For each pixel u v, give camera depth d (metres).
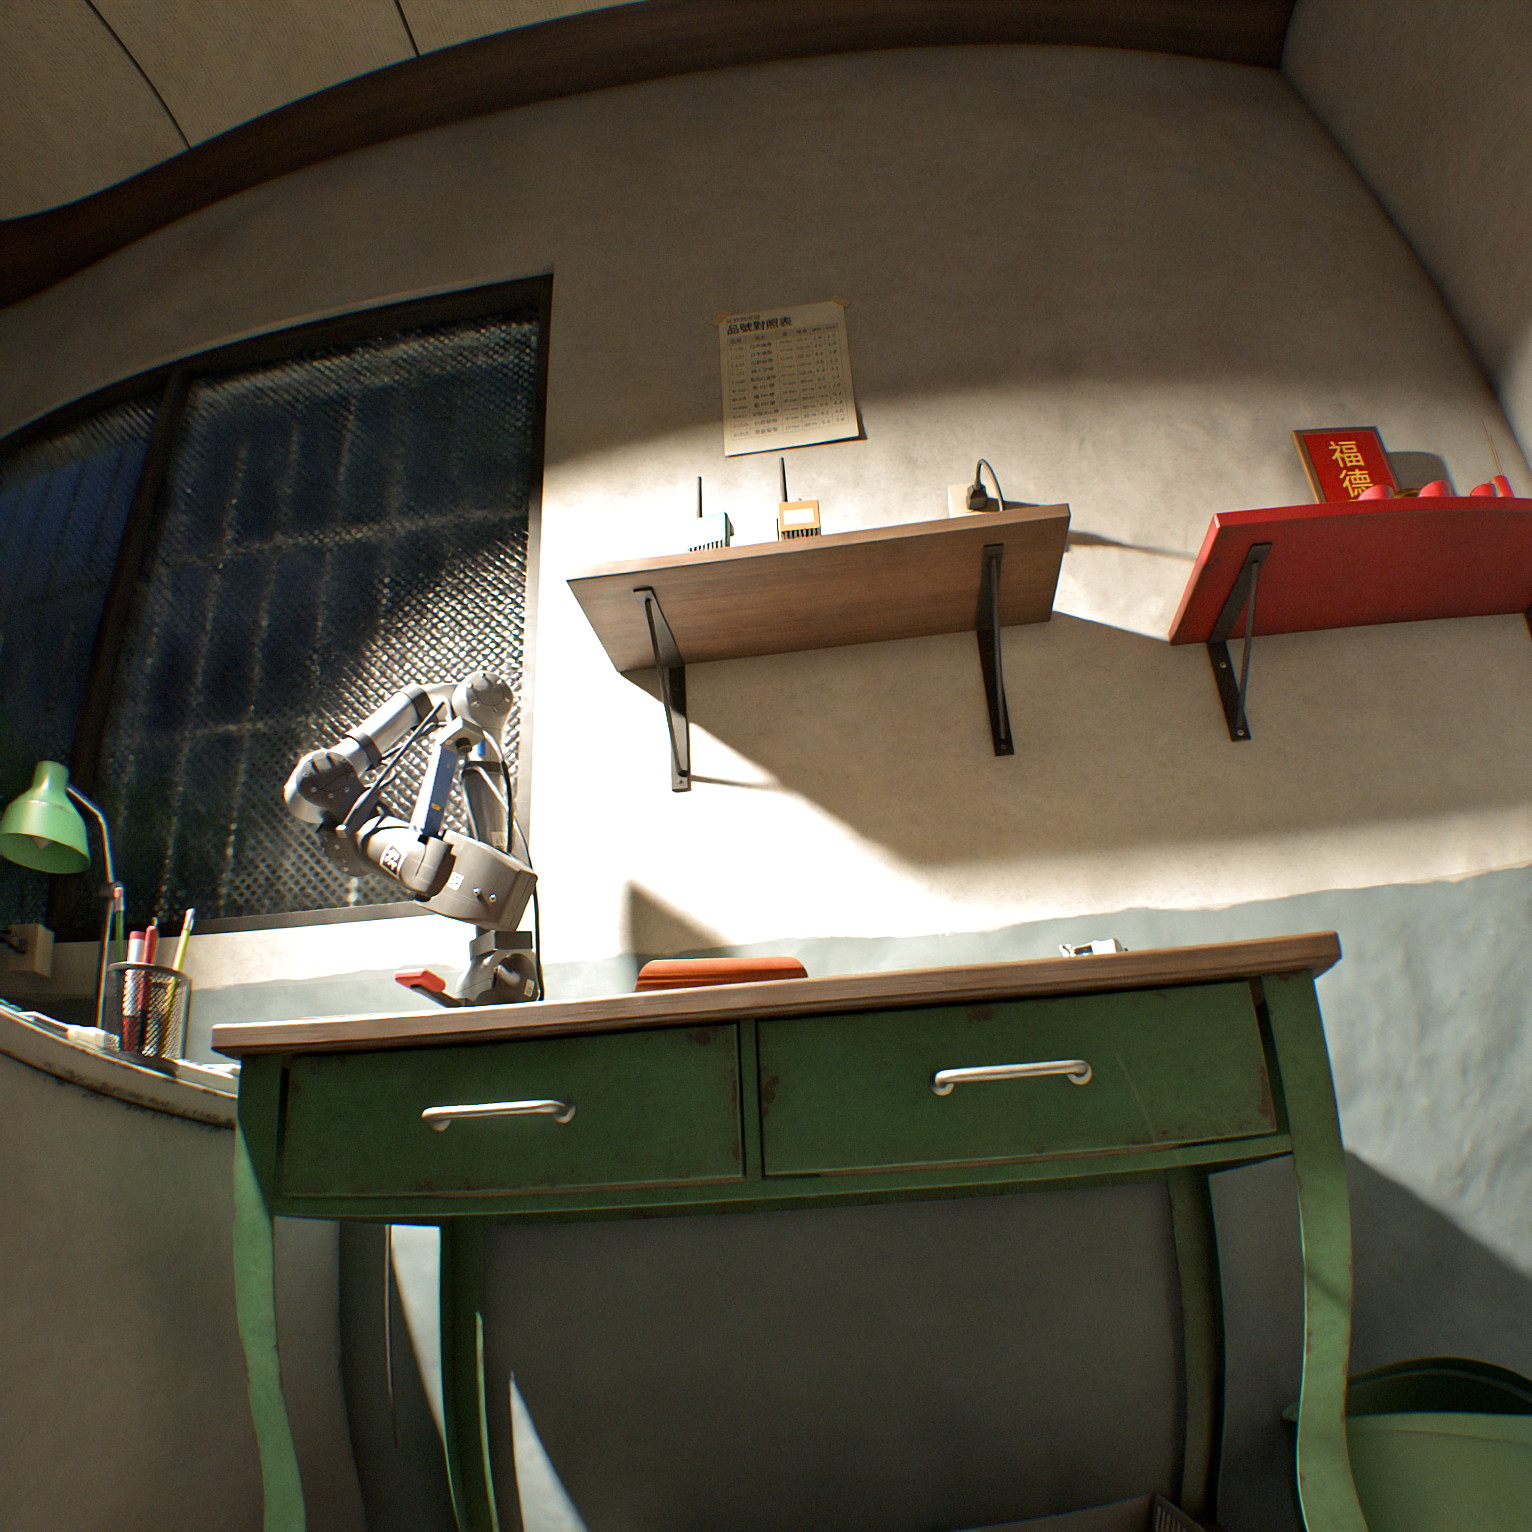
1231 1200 1.155
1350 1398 0.971
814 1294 1.180
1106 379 1.629
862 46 2.053
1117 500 1.539
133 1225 0.857
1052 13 1.931
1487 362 1.527
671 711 1.496
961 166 1.869
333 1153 0.826
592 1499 1.110
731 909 1.372
